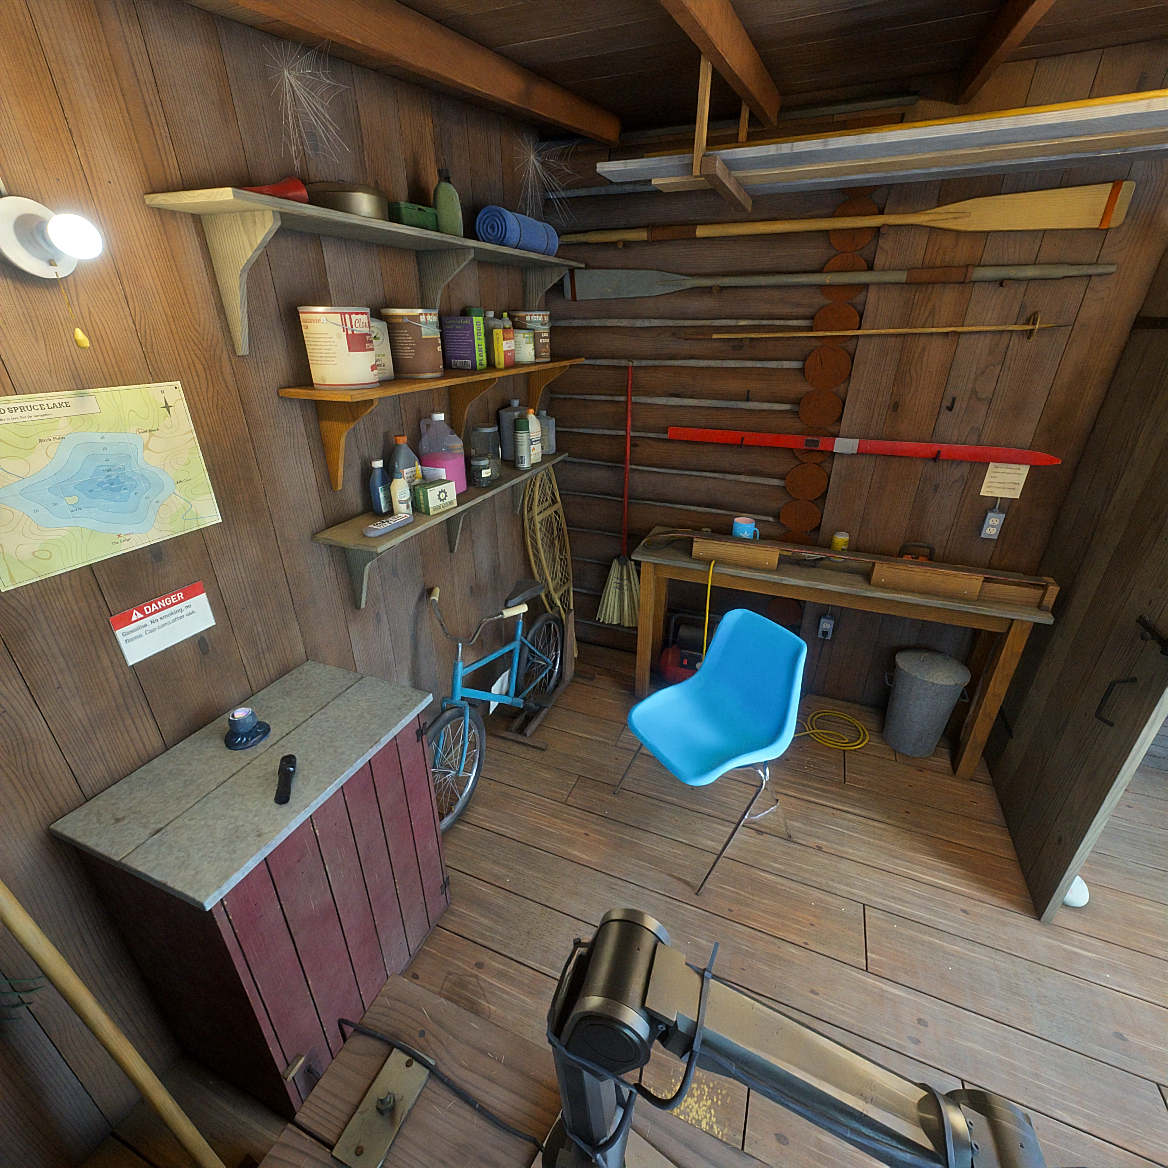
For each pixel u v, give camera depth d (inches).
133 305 44.57
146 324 45.58
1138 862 81.11
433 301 73.72
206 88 47.01
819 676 113.84
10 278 38.02
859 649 108.42
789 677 76.01
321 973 53.24
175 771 50.27
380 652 78.32
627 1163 25.81
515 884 77.23
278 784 47.47
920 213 79.01
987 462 88.57
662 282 93.54
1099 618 70.97
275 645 61.97
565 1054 17.16
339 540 62.49
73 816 45.90
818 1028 62.01
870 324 87.17
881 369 88.94
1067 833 69.68
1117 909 74.74
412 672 85.96
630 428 107.10
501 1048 29.99
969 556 94.80
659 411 105.45
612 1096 21.19
